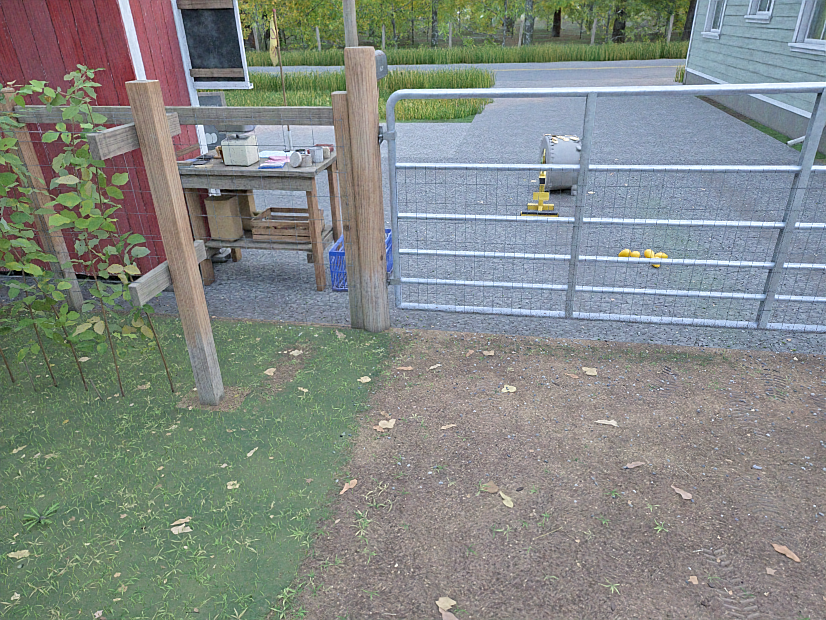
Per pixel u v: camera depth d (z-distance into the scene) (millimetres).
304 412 2681
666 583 1847
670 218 5005
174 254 2421
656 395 2732
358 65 2720
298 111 2917
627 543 1985
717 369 2915
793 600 1792
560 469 2308
